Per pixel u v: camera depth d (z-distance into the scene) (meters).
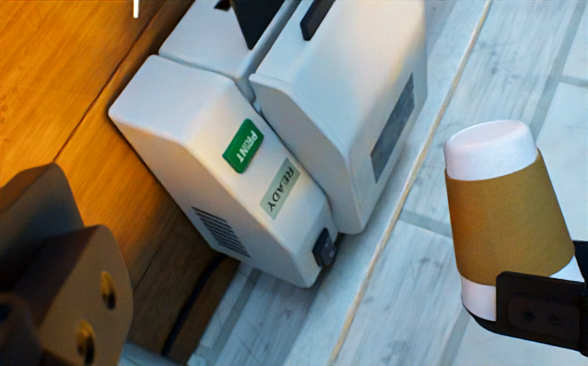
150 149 0.417
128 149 0.444
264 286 0.655
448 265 0.617
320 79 0.407
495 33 0.739
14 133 0.350
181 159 0.403
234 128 0.405
